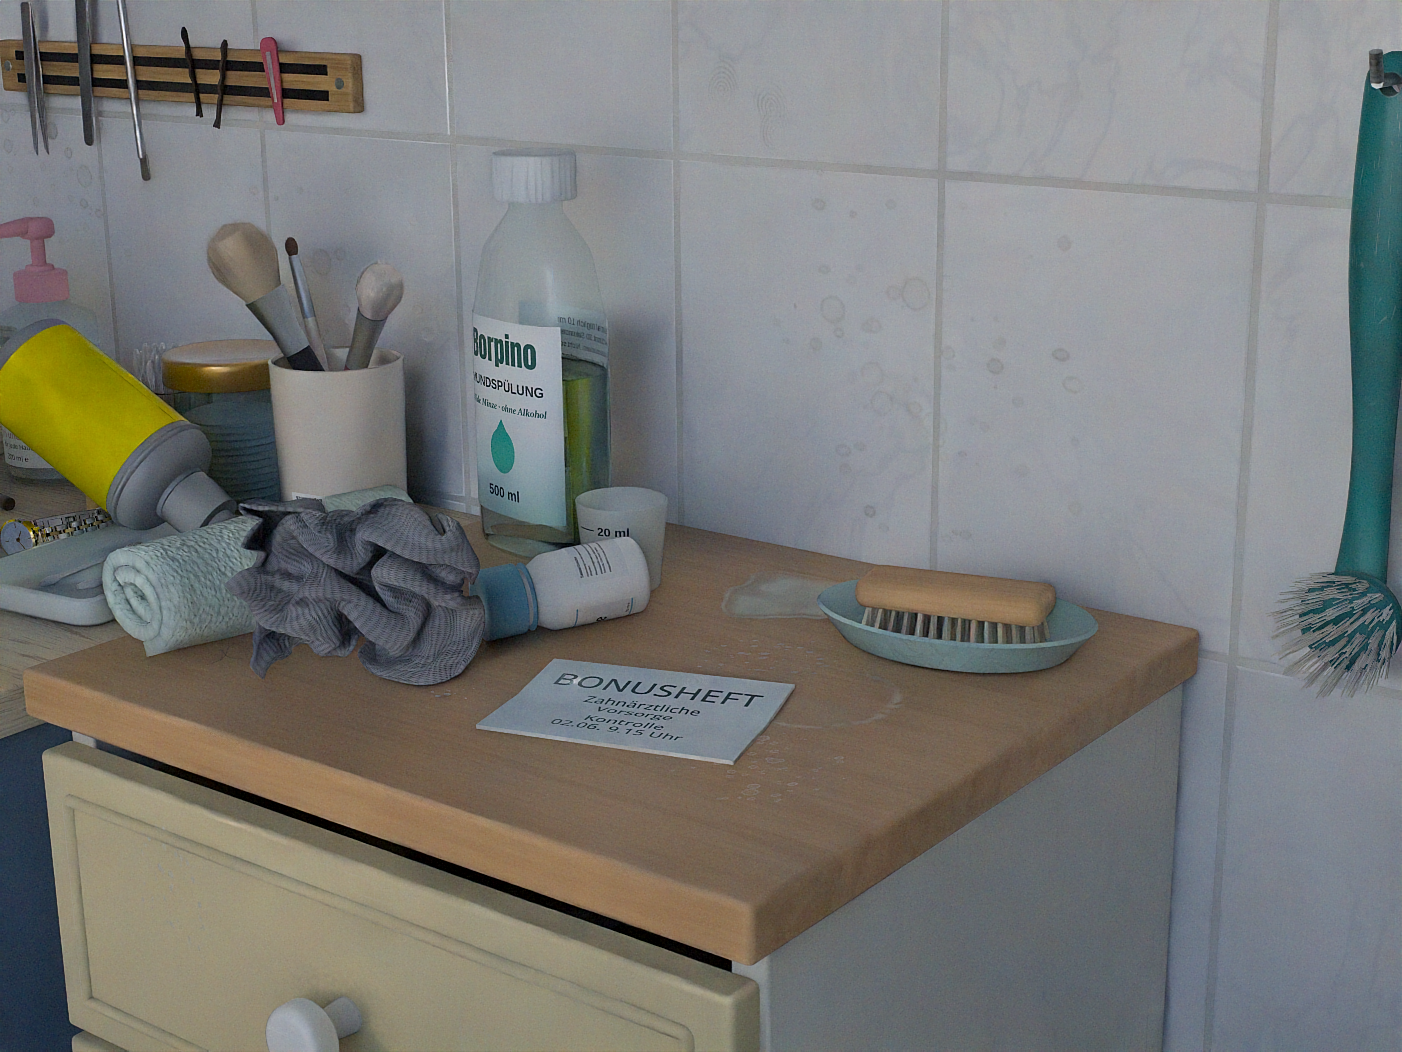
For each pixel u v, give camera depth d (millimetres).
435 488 1198
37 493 1232
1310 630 855
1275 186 859
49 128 1338
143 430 1064
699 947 679
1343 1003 924
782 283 1019
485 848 731
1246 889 940
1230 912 948
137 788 850
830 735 801
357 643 909
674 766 773
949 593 877
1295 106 846
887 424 1000
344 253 1200
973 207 946
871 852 717
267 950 821
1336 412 865
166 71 1242
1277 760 917
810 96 985
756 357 1039
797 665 877
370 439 1111
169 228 1289
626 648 899
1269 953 940
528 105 1091
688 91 1027
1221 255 879
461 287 1151
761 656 888
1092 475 940
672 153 1042
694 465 1078
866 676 863
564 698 837
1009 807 809
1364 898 906
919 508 1000
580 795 748
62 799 885
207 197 1261
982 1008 818
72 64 1294
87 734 863
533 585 899
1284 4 839
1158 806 927
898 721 814
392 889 766
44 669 880
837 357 1009
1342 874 910
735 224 1028
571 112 1075
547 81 1080
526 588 900
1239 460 896
